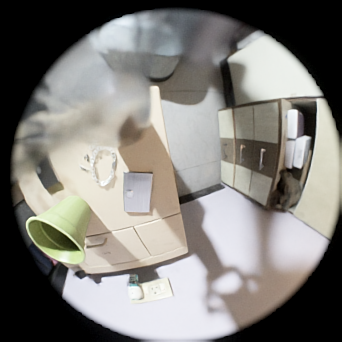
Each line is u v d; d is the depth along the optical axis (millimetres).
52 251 99
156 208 253
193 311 217
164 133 202
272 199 529
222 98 755
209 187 997
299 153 363
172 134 747
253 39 350
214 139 862
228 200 791
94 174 179
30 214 126
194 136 801
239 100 652
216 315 187
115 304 232
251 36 342
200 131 802
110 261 275
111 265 283
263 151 504
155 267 415
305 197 366
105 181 190
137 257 300
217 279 321
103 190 199
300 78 210
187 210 780
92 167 171
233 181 845
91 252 240
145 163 210
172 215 278
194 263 414
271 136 437
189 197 907
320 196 275
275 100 339
